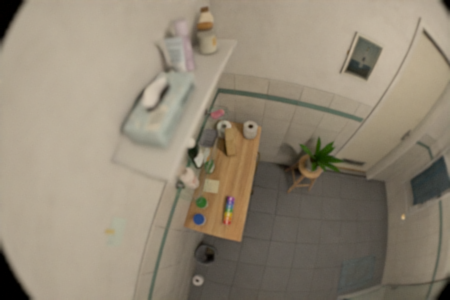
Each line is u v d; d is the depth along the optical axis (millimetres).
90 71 224
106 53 250
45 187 142
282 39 784
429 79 481
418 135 879
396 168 1432
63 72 155
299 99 1124
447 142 531
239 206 1006
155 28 382
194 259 1303
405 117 919
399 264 797
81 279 169
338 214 1624
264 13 672
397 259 887
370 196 1685
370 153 1532
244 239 1561
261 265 1393
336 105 1054
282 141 1616
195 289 1238
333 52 740
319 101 1079
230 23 766
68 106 191
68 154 208
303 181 1891
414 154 1090
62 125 184
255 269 1371
